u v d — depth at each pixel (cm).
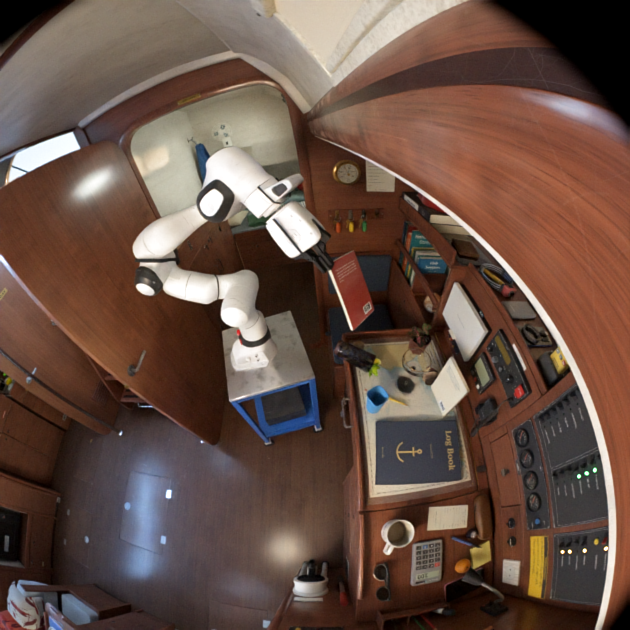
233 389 103.4
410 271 109.5
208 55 35.9
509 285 51.1
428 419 73.7
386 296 151.0
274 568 114.8
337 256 127.3
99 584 108.1
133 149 82.9
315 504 134.8
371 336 98.4
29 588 48.9
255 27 14.9
